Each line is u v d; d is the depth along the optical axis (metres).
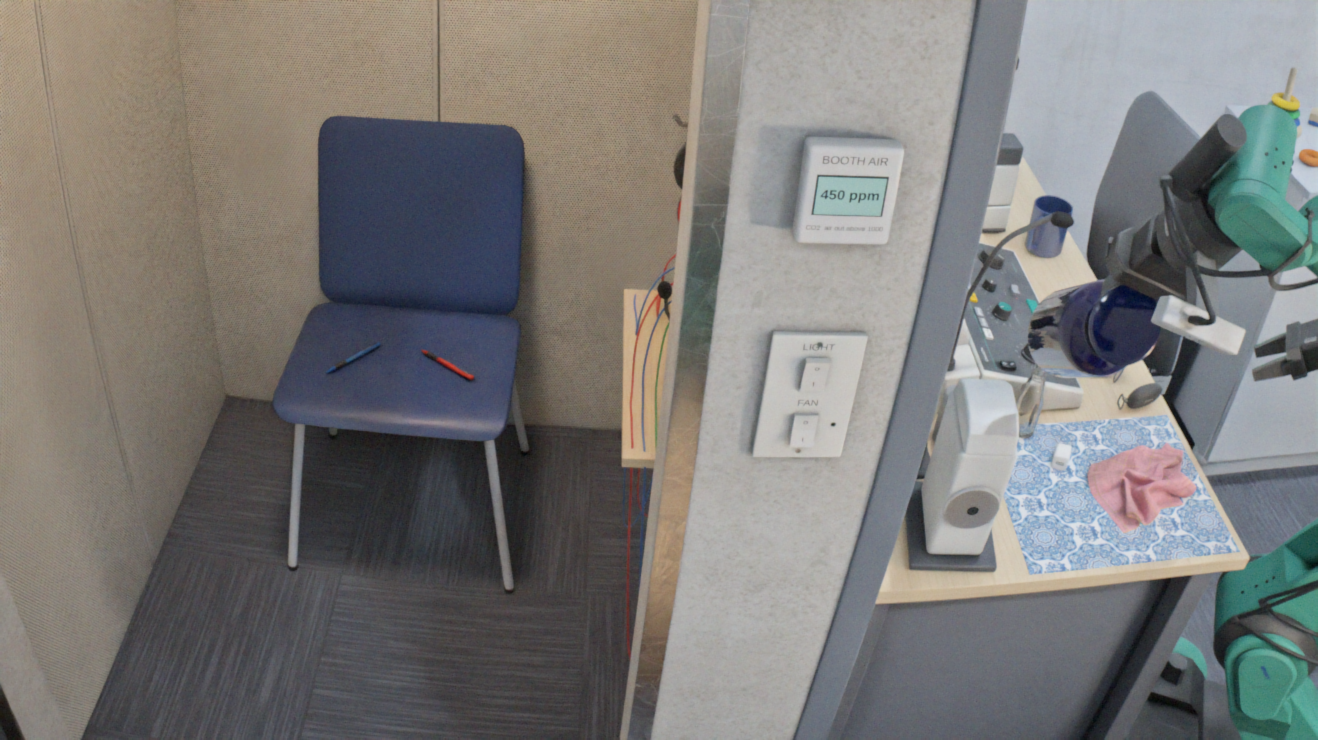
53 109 1.744
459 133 2.313
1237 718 1.342
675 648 1.162
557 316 2.541
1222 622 1.344
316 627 2.029
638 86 2.325
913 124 0.909
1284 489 2.329
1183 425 2.598
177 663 1.893
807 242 0.929
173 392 2.305
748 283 0.971
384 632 2.034
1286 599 1.249
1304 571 1.325
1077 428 1.574
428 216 2.340
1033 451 1.532
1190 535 1.333
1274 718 1.299
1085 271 1.992
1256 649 1.279
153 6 2.172
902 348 0.992
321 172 2.336
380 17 2.293
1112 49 2.423
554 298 2.523
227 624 2.007
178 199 2.351
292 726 1.789
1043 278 1.974
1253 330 2.201
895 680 1.470
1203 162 0.910
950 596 1.299
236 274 2.541
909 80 0.895
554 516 2.379
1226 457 2.311
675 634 1.152
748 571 1.108
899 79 0.895
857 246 0.953
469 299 2.357
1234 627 1.317
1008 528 1.387
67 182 1.798
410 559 2.232
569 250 2.474
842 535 1.085
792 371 0.994
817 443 1.026
